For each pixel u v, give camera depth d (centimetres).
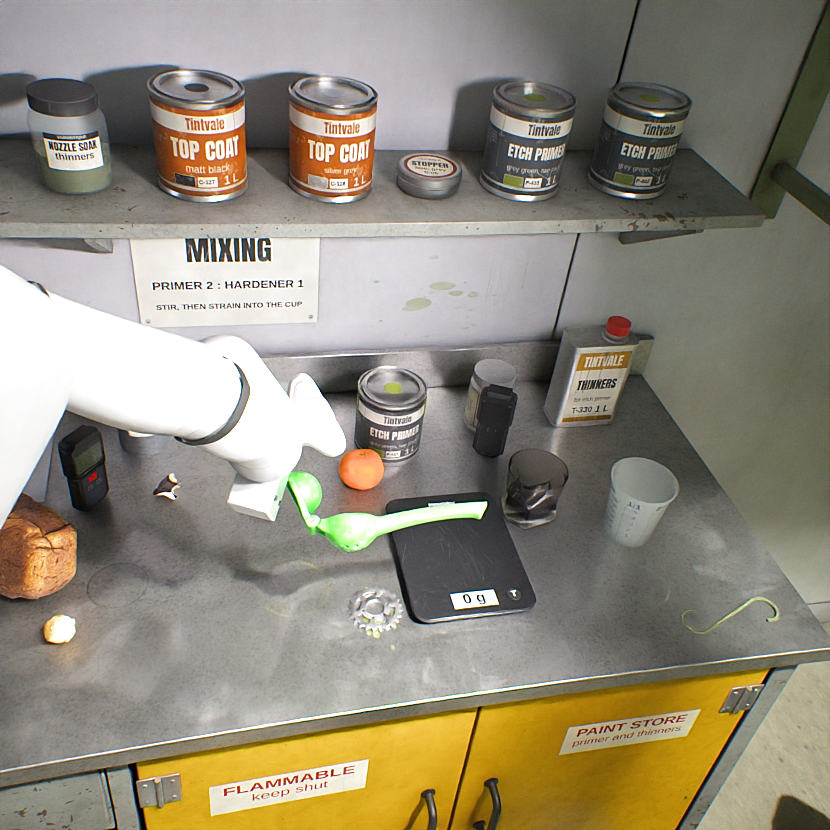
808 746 207.1
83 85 100.0
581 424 145.8
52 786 98.6
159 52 108.7
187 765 103.2
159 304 130.2
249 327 136.6
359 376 145.3
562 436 143.5
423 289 139.2
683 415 172.3
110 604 109.0
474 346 147.4
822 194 130.4
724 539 128.7
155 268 126.4
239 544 118.4
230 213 103.0
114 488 124.3
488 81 119.9
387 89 117.5
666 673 110.5
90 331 50.1
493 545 120.4
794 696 217.2
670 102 113.6
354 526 92.7
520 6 114.6
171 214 101.2
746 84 129.1
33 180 103.7
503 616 113.3
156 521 120.2
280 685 102.4
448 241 134.5
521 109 106.7
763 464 187.8
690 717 123.9
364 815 121.4
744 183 140.1
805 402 177.6
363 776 114.4
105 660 102.9
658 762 131.0
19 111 109.8
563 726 117.9
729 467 186.0
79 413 52.8
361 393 128.1
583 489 133.9
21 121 110.5
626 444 143.6
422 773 117.6
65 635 102.8
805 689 219.2
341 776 113.1
